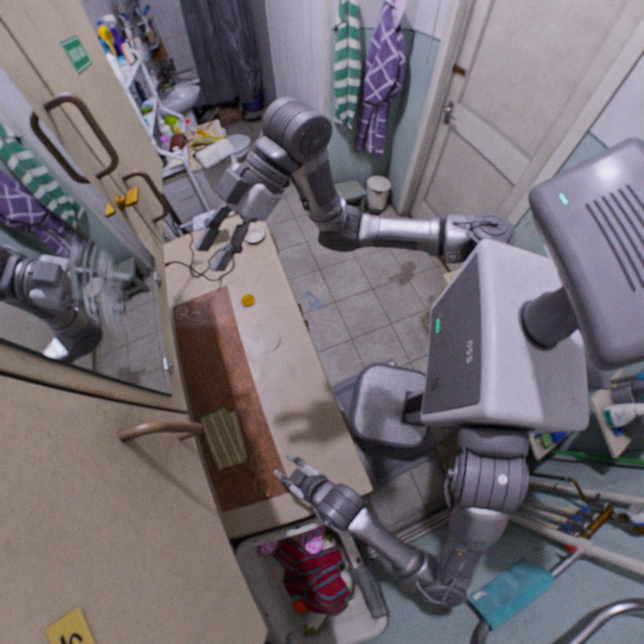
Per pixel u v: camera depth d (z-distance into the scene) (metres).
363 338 1.784
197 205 1.497
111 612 0.084
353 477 0.699
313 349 0.844
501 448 0.295
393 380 1.407
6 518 0.063
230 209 0.361
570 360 0.296
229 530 0.639
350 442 0.737
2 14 0.073
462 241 0.461
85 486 0.118
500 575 0.544
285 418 0.765
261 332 0.866
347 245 0.570
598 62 0.458
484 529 0.287
